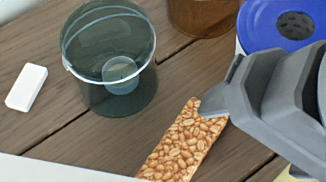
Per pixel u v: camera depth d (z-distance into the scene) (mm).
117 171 564
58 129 597
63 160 573
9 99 606
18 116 605
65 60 549
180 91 614
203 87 616
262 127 361
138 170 564
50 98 616
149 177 544
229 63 633
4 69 641
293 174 446
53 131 594
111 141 583
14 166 418
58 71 636
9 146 585
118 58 621
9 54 652
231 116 377
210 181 554
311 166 376
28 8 706
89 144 582
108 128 592
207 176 557
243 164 563
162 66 634
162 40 655
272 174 555
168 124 592
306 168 382
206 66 632
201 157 556
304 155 367
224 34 656
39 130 594
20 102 604
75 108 607
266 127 361
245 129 375
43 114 605
